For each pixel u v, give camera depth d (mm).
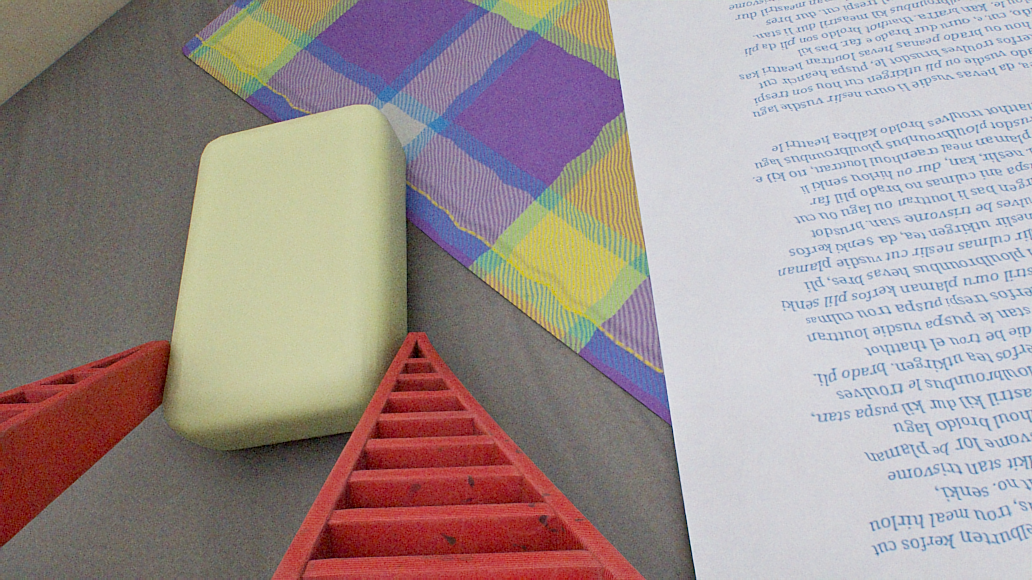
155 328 214
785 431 161
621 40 225
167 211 235
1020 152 179
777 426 162
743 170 195
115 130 260
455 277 200
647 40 223
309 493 180
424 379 142
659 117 209
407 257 207
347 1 264
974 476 149
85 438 142
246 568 174
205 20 278
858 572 145
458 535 87
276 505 180
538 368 182
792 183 189
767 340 172
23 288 233
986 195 176
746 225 187
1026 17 198
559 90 222
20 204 253
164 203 237
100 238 236
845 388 163
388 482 97
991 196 176
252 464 187
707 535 153
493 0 247
